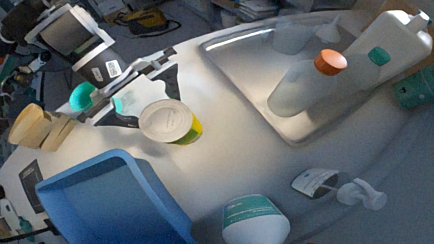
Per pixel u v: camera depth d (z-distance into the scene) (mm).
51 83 1423
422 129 228
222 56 364
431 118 220
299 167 285
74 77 1424
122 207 253
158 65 183
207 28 1582
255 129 310
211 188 275
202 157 294
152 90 340
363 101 303
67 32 92
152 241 198
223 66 354
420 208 76
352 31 423
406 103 289
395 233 72
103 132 309
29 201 221
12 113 725
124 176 277
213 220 252
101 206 250
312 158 289
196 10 1558
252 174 283
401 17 129
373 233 101
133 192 266
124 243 195
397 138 280
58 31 84
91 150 296
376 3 422
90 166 202
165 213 181
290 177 279
